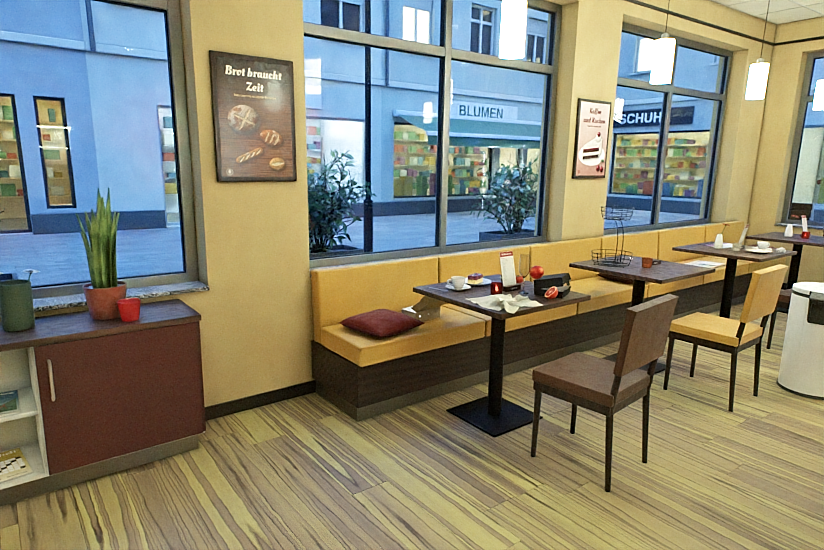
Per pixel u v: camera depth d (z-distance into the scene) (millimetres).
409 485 2544
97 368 2417
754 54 6305
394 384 3216
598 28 4616
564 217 4775
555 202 4808
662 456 2840
